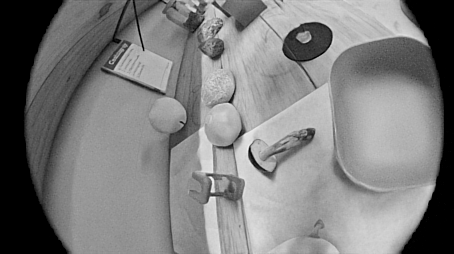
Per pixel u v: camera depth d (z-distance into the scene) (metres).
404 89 0.060
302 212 0.107
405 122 0.058
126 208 0.222
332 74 0.085
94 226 0.146
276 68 0.182
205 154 0.227
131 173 0.271
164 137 0.385
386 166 0.063
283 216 0.119
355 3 0.204
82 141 0.203
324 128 0.118
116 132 0.282
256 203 0.145
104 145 0.245
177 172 0.283
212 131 0.177
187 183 0.243
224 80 0.215
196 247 0.178
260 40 0.224
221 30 0.367
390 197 0.056
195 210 0.206
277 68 0.180
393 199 0.053
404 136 0.057
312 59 0.144
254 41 0.235
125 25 0.391
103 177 0.215
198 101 0.316
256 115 0.185
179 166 0.283
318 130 0.122
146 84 0.395
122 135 0.292
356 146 0.086
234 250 0.140
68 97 0.183
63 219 0.096
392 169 0.057
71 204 0.128
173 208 0.260
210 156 0.216
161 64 0.476
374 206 0.064
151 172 0.311
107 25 0.235
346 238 0.069
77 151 0.186
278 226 0.118
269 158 0.143
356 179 0.056
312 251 0.056
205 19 0.576
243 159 0.178
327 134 0.114
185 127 0.328
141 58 0.414
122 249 0.161
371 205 0.066
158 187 0.305
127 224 0.204
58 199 0.107
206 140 0.236
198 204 0.205
